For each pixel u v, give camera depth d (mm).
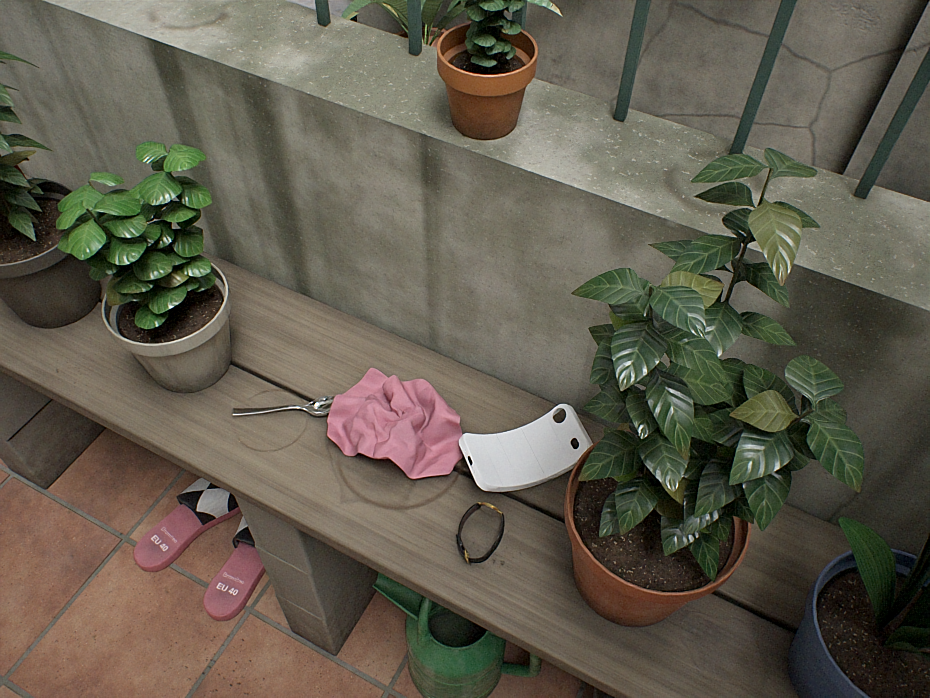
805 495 958
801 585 905
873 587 680
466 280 976
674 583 759
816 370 572
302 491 963
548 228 848
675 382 549
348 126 883
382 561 911
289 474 977
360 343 1107
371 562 919
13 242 1038
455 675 1231
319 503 954
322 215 1023
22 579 1502
